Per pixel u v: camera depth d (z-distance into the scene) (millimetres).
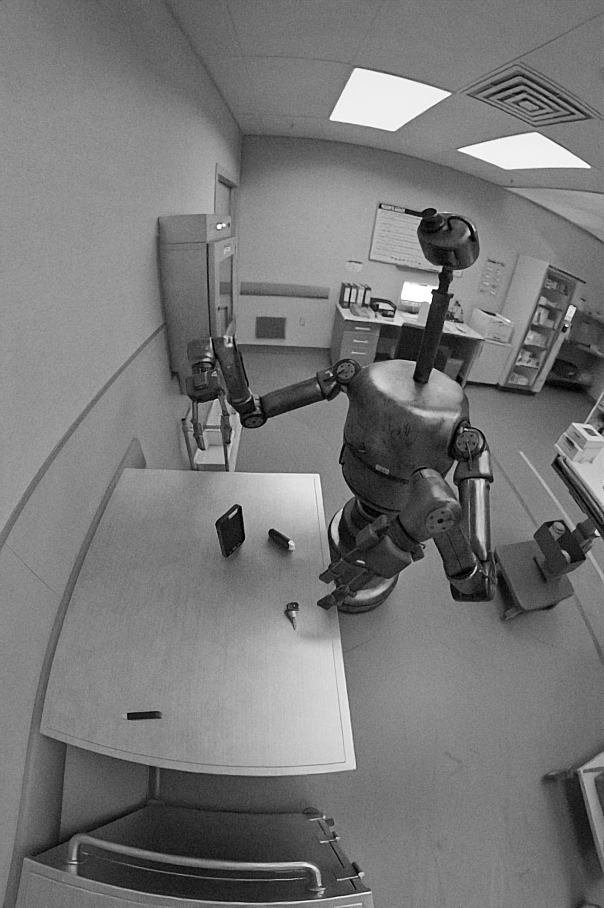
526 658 1347
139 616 580
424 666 1356
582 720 965
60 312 592
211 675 513
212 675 513
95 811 366
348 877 229
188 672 509
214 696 480
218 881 204
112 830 307
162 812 525
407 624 1546
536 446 3066
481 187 2750
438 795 807
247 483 935
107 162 573
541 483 2579
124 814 473
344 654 1401
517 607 1480
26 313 470
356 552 580
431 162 2593
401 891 412
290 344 4085
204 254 1181
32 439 542
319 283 3573
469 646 1436
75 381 704
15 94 174
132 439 1102
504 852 480
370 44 660
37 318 510
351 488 1147
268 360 3913
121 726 388
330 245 3270
